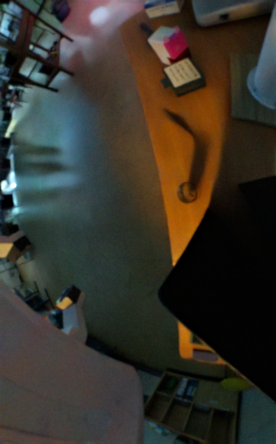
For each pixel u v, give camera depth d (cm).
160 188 115.1
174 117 30.2
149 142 109.7
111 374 6.1
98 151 139.3
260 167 23.2
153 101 31.4
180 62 21.1
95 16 82.3
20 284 531.7
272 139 19.7
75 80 133.2
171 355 155.1
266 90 13.9
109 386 5.3
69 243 207.3
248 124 21.8
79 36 107.1
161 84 28.6
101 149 136.7
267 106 16.7
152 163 113.2
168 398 117.0
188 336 43.0
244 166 25.2
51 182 201.3
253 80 15.5
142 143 113.0
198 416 84.4
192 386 121.3
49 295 351.0
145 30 21.8
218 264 11.9
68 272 234.4
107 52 98.8
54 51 106.3
